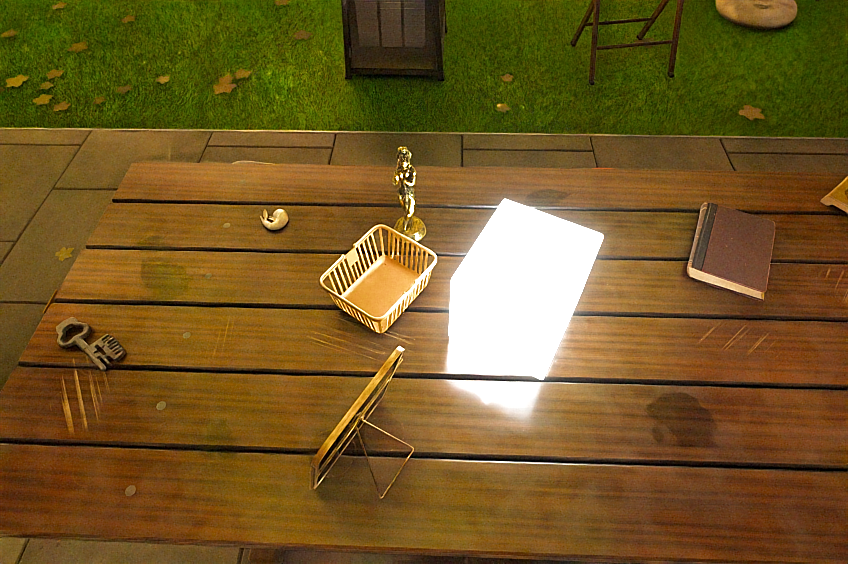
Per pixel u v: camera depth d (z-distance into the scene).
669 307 0.917
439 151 2.345
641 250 0.997
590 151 2.338
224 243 1.022
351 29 2.510
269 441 0.782
